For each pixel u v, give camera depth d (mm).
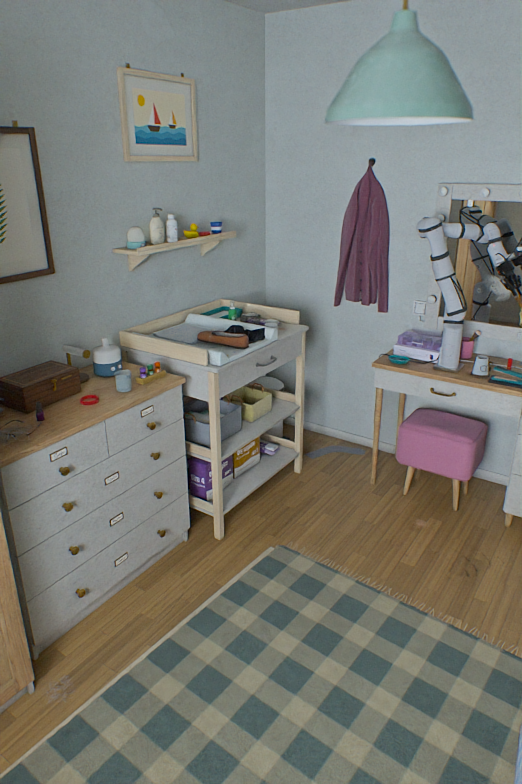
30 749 1839
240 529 2914
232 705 1978
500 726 1901
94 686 2058
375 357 3509
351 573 2605
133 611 2394
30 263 2319
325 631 2283
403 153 3045
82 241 2520
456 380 2778
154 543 2588
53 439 1983
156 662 2149
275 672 2103
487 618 2349
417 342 3027
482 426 3009
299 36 3163
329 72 3132
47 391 2212
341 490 3247
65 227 2434
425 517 3002
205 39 2889
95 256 2595
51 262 2389
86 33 2331
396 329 3376
